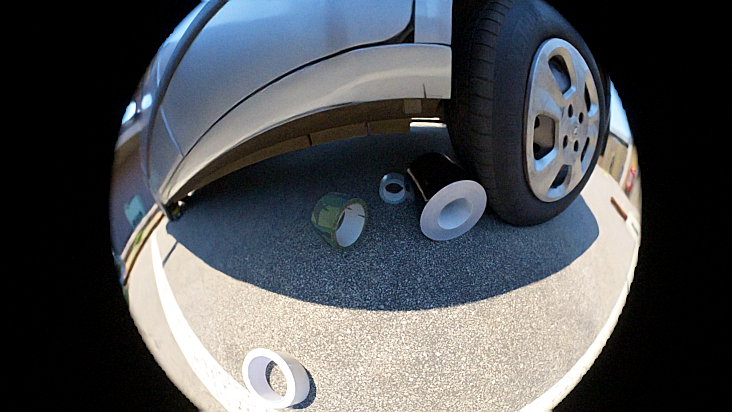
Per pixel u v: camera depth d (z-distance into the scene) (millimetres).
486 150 182
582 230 193
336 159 798
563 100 74
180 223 510
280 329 181
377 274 271
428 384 107
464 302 201
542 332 92
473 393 71
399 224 369
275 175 758
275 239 362
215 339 115
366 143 1000
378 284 254
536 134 162
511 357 92
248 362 91
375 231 359
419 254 295
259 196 580
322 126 240
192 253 304
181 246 329
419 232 342
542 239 245
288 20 67
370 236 348
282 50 99
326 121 222
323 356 153
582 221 217
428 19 68
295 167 801
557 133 121
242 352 122
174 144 139
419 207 273
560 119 99
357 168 662
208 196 768
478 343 138
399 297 230
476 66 114
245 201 566
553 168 165
